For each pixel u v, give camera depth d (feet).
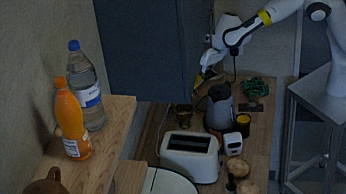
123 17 6.781
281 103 10.949
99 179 5.264
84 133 5.315
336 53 9.415
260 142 9.299
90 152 5.479
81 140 5.301
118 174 6.672
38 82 5.366
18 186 5.045
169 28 6.773
